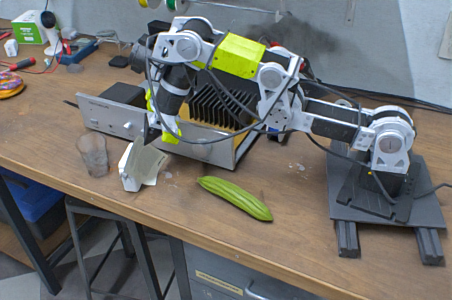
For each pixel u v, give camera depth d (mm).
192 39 660
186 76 716
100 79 1253
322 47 1139
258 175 887
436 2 940
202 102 995
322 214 793
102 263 1541
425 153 930
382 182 751
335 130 714
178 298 1640
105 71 1294
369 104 1098
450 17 937
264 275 814
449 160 908
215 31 711
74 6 1487
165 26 1228
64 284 1703
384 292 657
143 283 1699
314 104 738
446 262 697
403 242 735
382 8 1006
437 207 751
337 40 1108
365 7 1023
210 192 849
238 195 790
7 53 1398
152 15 1347
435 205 755
